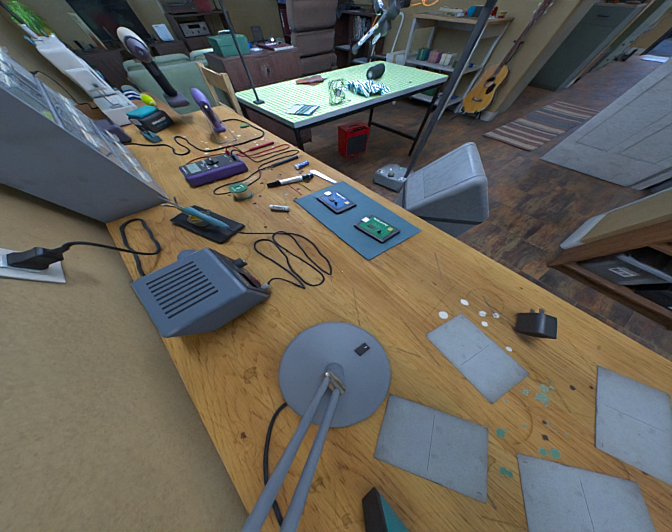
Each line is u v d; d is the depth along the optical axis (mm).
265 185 455
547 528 178
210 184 458
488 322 280
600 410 224
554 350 259
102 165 314
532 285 311
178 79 1415
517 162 1956
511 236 1434
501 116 2533
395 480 195
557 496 188
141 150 544
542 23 1698
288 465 93
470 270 327
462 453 205
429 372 246
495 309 290
